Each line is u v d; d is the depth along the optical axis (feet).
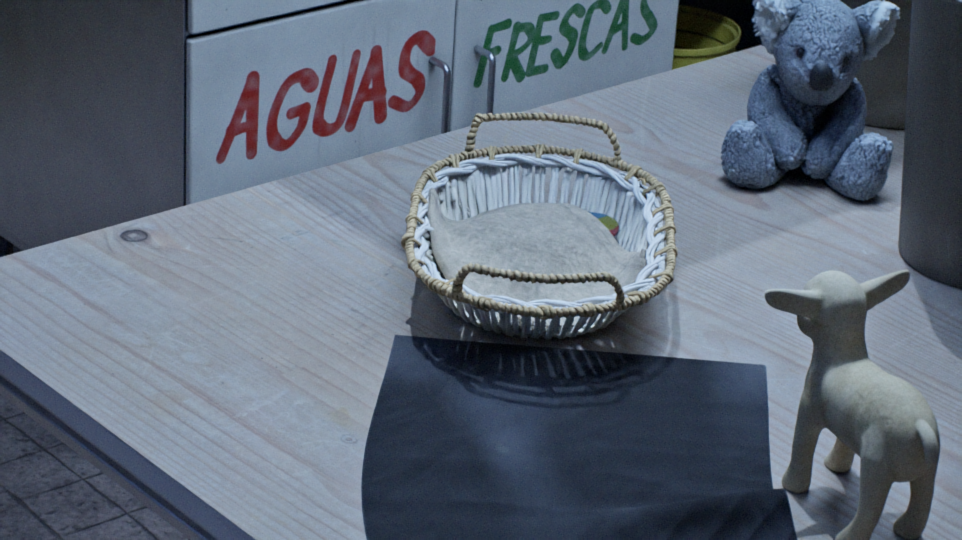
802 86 7.954
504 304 6.681
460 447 6.391
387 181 7.961
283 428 6.447
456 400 6.623
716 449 6.449
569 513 6.104
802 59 7.938
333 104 10.602
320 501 6.120
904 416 5.840
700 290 7.335
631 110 8.638
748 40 13.376
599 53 11.599
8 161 11.466
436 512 6.090
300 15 10.304
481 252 7.158
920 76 7.209
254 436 6.401
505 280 7.100
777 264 7.530
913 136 7.345
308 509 6.082
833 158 8.040
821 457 6.449
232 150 10.321
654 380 6.785
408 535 5.985
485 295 6.779
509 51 11.191
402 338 6.940
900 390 5.895
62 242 7.417
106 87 10.575
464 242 7.222
